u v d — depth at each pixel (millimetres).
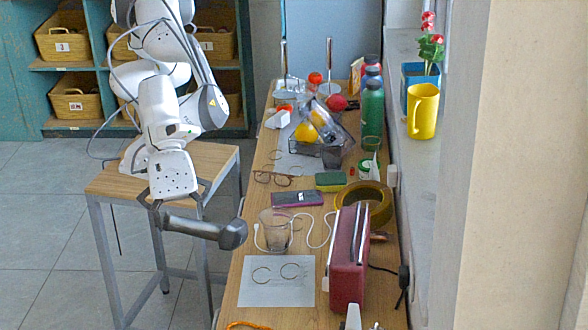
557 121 819
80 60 3887
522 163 852
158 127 1510
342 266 1547
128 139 4061
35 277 3009
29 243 3221
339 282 1561
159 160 1506
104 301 2862
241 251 1836
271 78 3932
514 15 757
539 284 947
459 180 949
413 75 1980
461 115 936
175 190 1484
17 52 3789
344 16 2735
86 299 2876
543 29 763
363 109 2201
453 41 1006
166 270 2812
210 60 3837
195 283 2941
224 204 3446
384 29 2586
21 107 3964
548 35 766
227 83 4343
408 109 1834
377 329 1398
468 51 885
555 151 840
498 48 778
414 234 1498
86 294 2903
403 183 1694
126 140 4052
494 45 776
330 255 1590
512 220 896
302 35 2787
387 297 1664
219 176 2284
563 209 882
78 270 3040
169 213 1447
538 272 936
